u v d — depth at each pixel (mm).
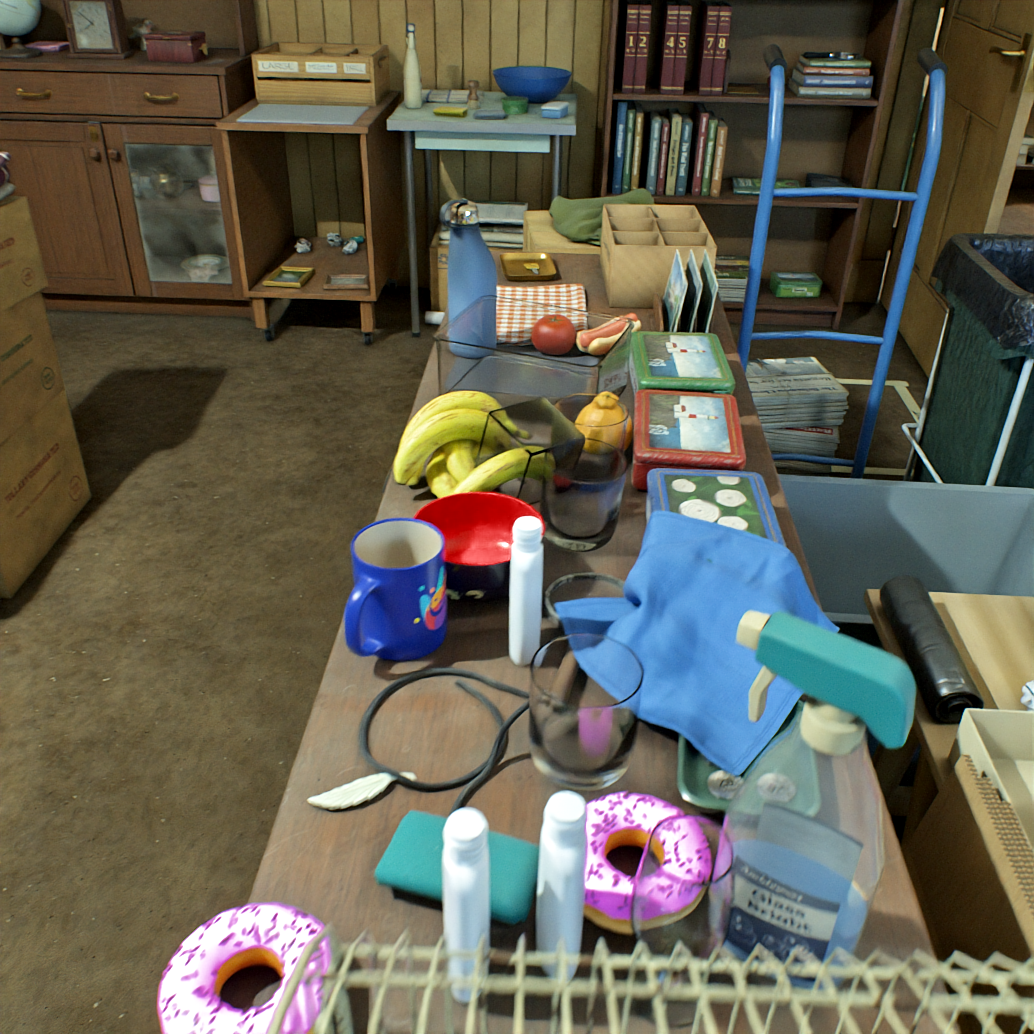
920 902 1022
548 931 603
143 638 2110
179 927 1529
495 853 674
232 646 2092
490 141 3163
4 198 2137
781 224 3745
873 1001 288
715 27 3169
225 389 3151
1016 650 1262
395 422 2974
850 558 1866
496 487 1042
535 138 3150
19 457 2234
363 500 2595
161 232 3913
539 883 606
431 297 3636
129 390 3135
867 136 3328
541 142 3155
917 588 1282
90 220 3463
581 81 3538
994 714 1063
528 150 3171
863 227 3750
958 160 3132
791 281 3648
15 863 1624
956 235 1976
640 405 1207
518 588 834
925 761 1254
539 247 1963
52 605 2202
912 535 1831
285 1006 277
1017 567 1832
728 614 872
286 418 2986
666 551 899
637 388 1300
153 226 3902
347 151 3720
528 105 3342
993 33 2898
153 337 3502
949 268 1929
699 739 783
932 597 1355
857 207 3410
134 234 3478
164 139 3297
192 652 2074
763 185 1797
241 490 2629
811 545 1860
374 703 827
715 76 3245
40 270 2228
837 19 3366
